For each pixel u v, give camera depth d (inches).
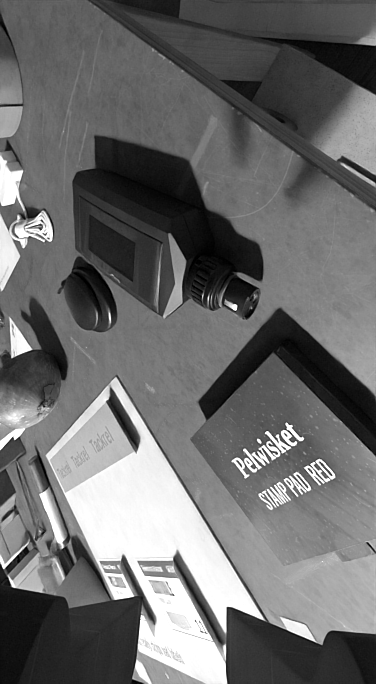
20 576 26.65
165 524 11.03
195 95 6.34
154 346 9.23
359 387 5.43
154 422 10.17
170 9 47.79
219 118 6.09
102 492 14.36
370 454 4.91
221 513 8.86
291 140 5.62
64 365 14.24
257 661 2.39
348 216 4.95
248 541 8.35
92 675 2.04
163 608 12.67
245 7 34.15
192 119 6.52
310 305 5.70
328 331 5.58
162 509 10.93
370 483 5.01
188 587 10.71
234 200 6.28
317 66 27.46
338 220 5.06
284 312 6.09
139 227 6.47
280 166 5.50
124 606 2.84
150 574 12.78
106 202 7.07
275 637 2.45
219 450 7.32
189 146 6.73
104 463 13.40
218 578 9.55
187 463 9.44
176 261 6.08
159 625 13.38
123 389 10.90
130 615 2.85
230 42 23.43
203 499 9.30
